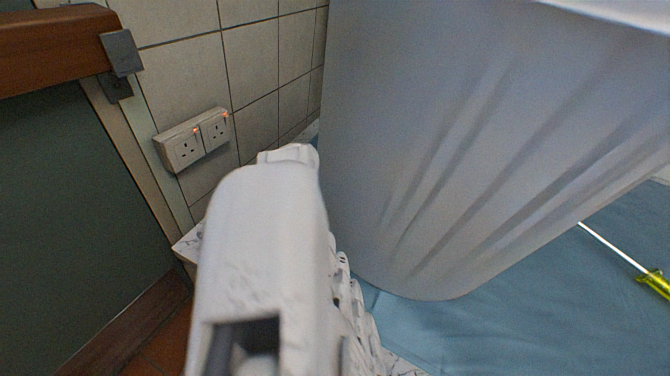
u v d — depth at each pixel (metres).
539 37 0.099
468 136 0.135
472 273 0.230
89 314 0.565
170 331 0.823
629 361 0.274
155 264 0.679
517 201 0.154
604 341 0.285
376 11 0.134
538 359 0.260
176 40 0.472
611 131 0.115
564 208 0.158
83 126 0.405
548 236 0.192
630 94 0.103
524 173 0.138
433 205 0.175
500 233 0.179
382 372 0.129
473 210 0.166
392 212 0.199
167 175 0.584
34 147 0.364
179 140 0.531
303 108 1.032
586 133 0.117
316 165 0.080
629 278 0.353
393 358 0.241
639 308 0.322
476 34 0.108
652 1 0.083
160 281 0.724
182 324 0.842
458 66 0.118
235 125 0.714
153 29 0.429
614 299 0.325
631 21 0.080
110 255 0.548
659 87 0.099
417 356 0.245
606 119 0.111
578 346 0.276
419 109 0.141
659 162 0.135
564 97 0.108
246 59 0.644
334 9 0.174
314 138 0.460
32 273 0.431
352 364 0.061
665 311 0.325
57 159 0.394
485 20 0.104
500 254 0.203
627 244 0.400
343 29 0.164
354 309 0.147
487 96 0.119
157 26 0.433
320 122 0.255
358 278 0.290
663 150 0.125
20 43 0.278
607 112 0.109
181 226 0.699
